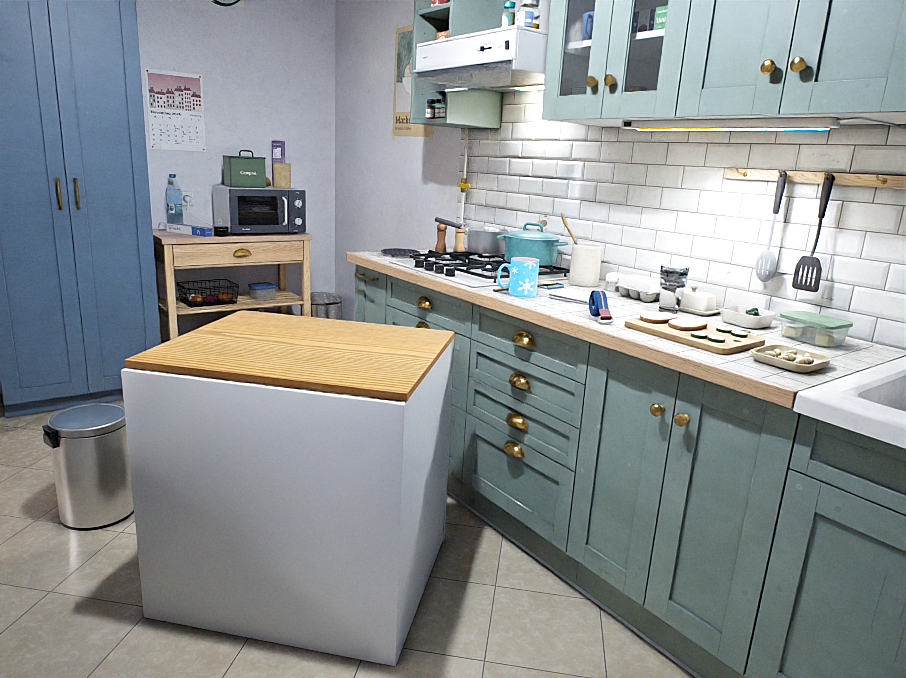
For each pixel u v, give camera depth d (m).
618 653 1.831
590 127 2.473
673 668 1.787
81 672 1.664
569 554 2.017
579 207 2.568
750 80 1.641
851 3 1.438
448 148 3.230
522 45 2.120
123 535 2.254
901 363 1.587
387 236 3.812
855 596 1.341
